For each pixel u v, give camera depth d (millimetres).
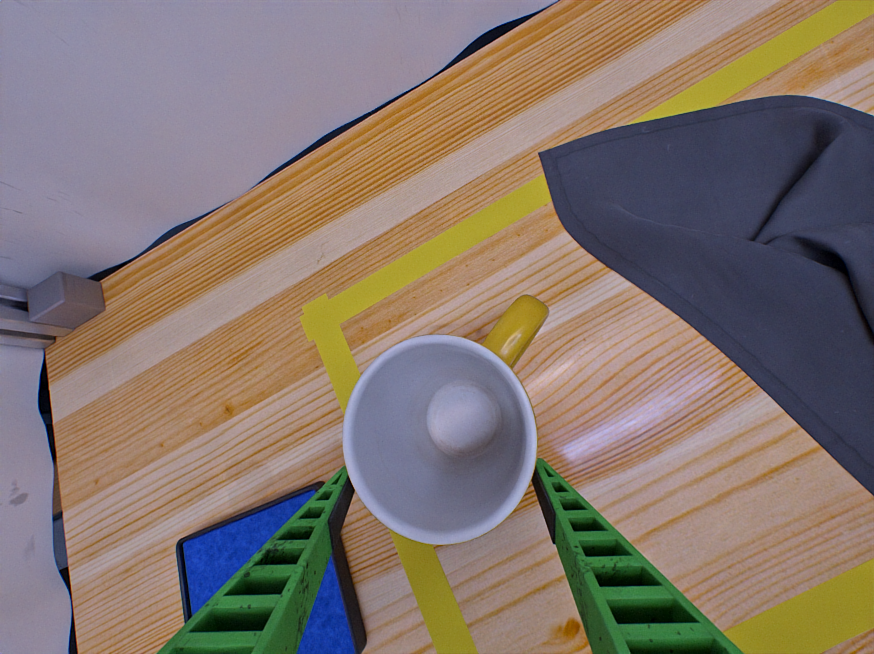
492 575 222
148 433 300
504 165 292
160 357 317
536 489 151
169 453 291
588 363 241
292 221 324
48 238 300
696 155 260
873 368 201
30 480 295
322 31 260
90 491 298
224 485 274
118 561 277
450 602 223
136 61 226
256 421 282
